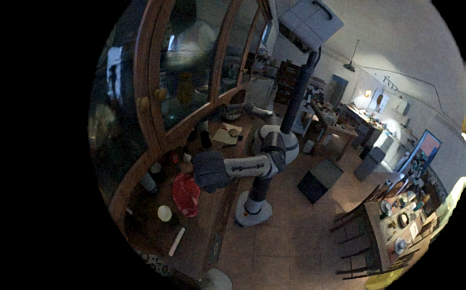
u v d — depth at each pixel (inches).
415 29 16.58
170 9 3.49
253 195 31.27
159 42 4.80
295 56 174.72
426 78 42.05
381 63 97.65
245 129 44.94
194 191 17.76
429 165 58.84
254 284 13.27
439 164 40.56
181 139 14.36
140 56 3.40
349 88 196.38
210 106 20.87
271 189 61.42
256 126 69.67
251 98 63.40
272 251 30.51
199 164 8.55
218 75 19.98
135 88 4.12
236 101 52.40
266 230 39.51
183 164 22.20
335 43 122.43
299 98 18.96
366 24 48.68
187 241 8.61
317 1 9.01
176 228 9.46
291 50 170.16
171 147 11.94
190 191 17.26
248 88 60.81
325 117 97.85
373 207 30.59
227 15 13.01
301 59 176.70
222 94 25.65
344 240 37.14
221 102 27.80
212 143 32.60
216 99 22.71
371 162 78.35
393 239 13.99
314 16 10.89
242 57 29.61
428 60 24.78
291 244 35.09
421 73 44.62
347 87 193.98
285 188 64.66
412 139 102.93
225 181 9.23
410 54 39.80
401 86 114.02
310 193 60.19
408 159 101.92
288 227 43.26
